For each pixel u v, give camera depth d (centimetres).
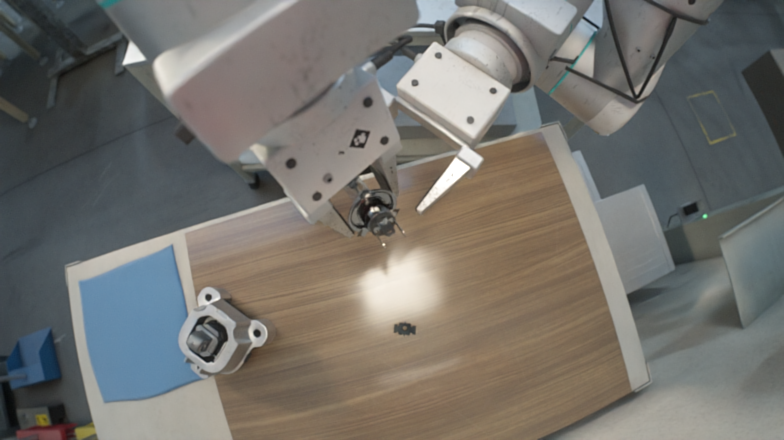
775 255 46.1
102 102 155.3
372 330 44.1
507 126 117.2
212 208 140.9
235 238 47.0
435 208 48.2
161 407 40.9
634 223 91.0
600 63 33.3
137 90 156.6
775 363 29.2
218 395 41.8
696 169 147.6
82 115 153.6
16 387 106.7
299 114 16.0
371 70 20.5
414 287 45.6
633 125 152.9
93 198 141.8
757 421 22.7
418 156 125.1
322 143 18.9
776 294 44.2
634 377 42.3
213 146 10.8
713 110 157.5
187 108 9.6
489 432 40.7
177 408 41.0
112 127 151.3
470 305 45.0
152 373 42.0
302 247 46.8
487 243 47.1
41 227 137.7
